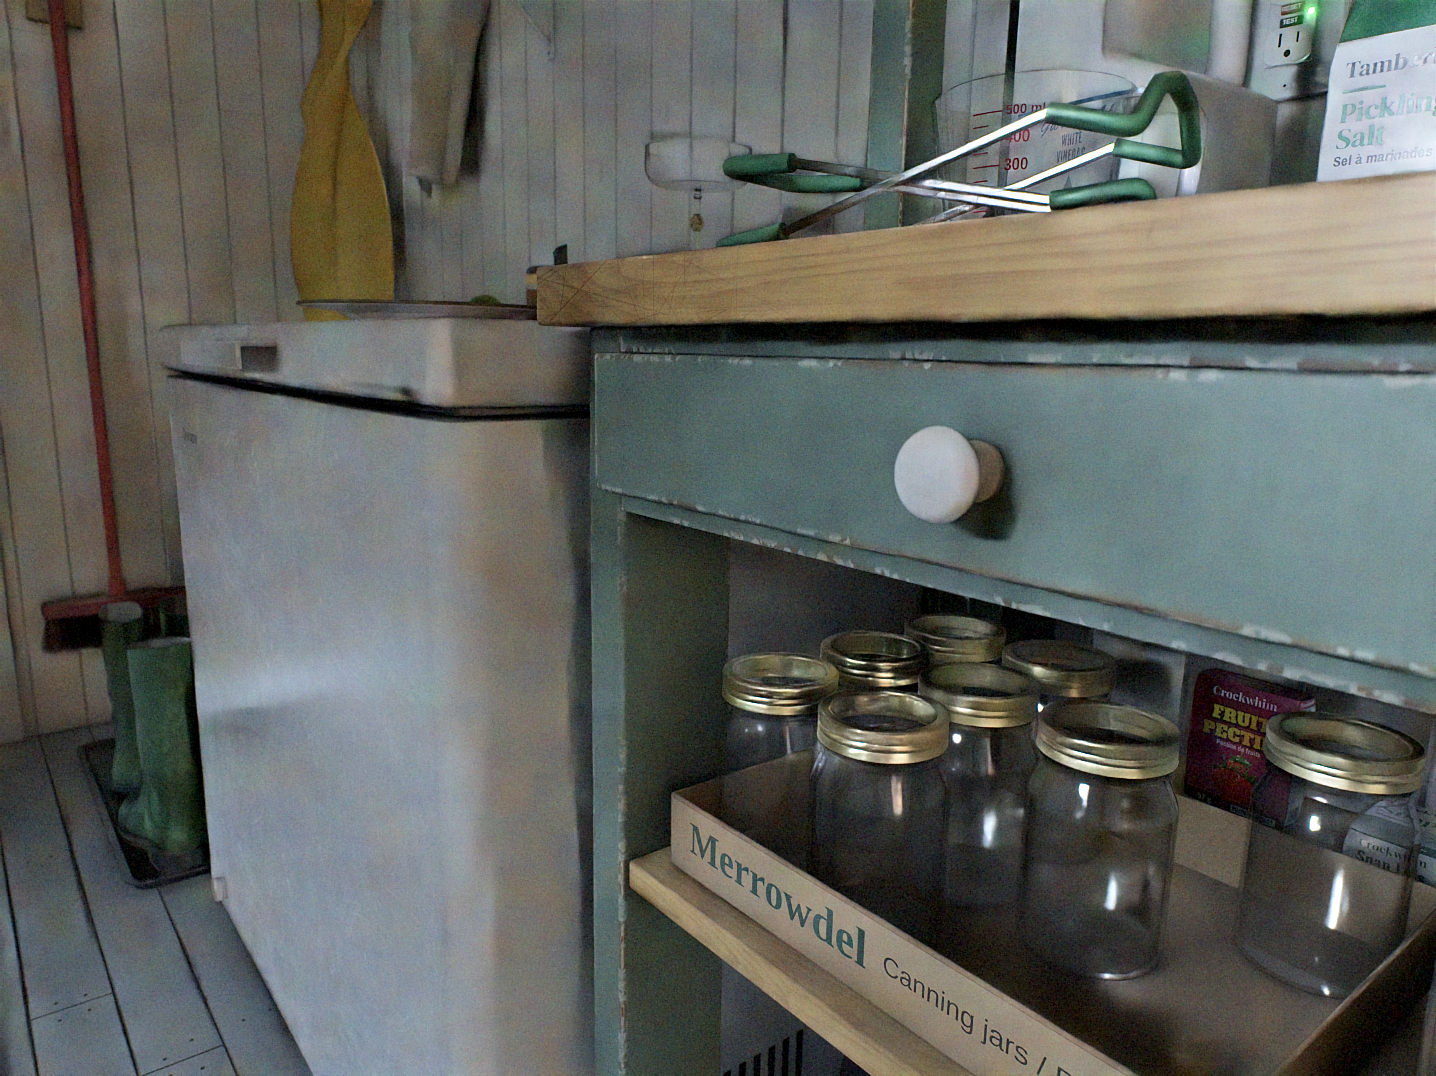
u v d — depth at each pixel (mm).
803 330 460
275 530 964
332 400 838
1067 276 320
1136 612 345
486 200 1751
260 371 931
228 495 1107
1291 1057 406
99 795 1771
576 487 692
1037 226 326
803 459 442
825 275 405
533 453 666
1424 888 542
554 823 727
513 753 695
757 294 438
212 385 1110
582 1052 780
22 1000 1254
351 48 2176
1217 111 628
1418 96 585
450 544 650
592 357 608
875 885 619
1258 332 304
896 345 417
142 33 2005
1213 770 740
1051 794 724
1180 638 333
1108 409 325
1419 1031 498
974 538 373
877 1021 497
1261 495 290
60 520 2053
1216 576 303
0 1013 1229
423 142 1734
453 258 1883
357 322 727
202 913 1452
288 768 1026
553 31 1512
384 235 2005
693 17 1253
